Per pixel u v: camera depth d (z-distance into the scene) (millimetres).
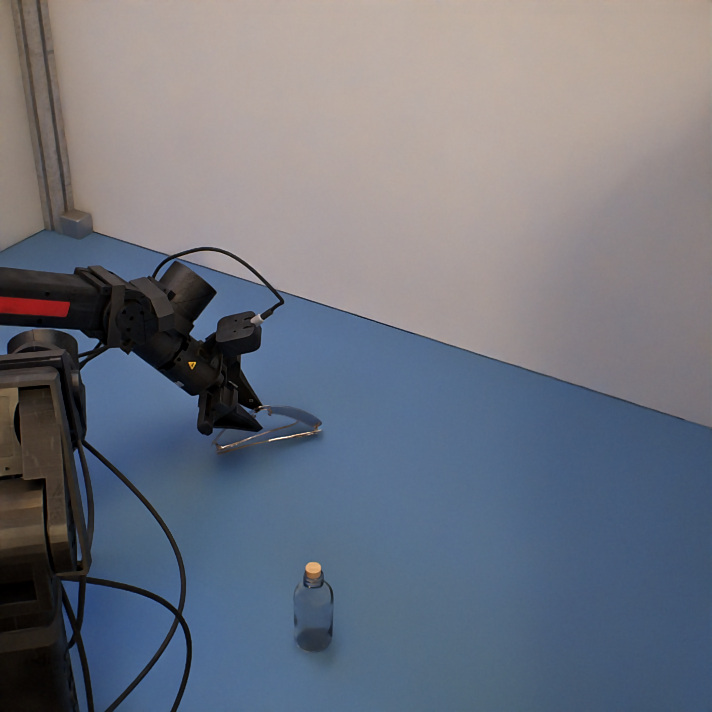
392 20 1333
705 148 1205
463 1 1272
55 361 805
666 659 1042
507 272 1421
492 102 1315
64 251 1749
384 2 1327
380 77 1381
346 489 1250
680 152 1222
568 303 1395
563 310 1404
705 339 1318
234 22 1459
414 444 1327
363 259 1538
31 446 594
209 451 1305
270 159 1540
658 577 1138
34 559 584
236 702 985
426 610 1089
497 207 1382
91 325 1114
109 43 1595
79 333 1532
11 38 1629
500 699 995
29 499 587
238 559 1146
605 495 1253
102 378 1435
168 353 1193
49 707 651
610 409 1403
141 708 976
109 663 1020
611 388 1423
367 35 1361
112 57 1605
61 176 1768
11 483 597
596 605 1101
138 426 1345
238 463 1286
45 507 594
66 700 656
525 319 1442
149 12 1527
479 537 1185
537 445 1332
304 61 1430
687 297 1303
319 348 1514
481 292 1459
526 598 1107
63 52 1653
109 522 1190
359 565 1142
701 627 1079
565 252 1362
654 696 1003
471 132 1350
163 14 1516
